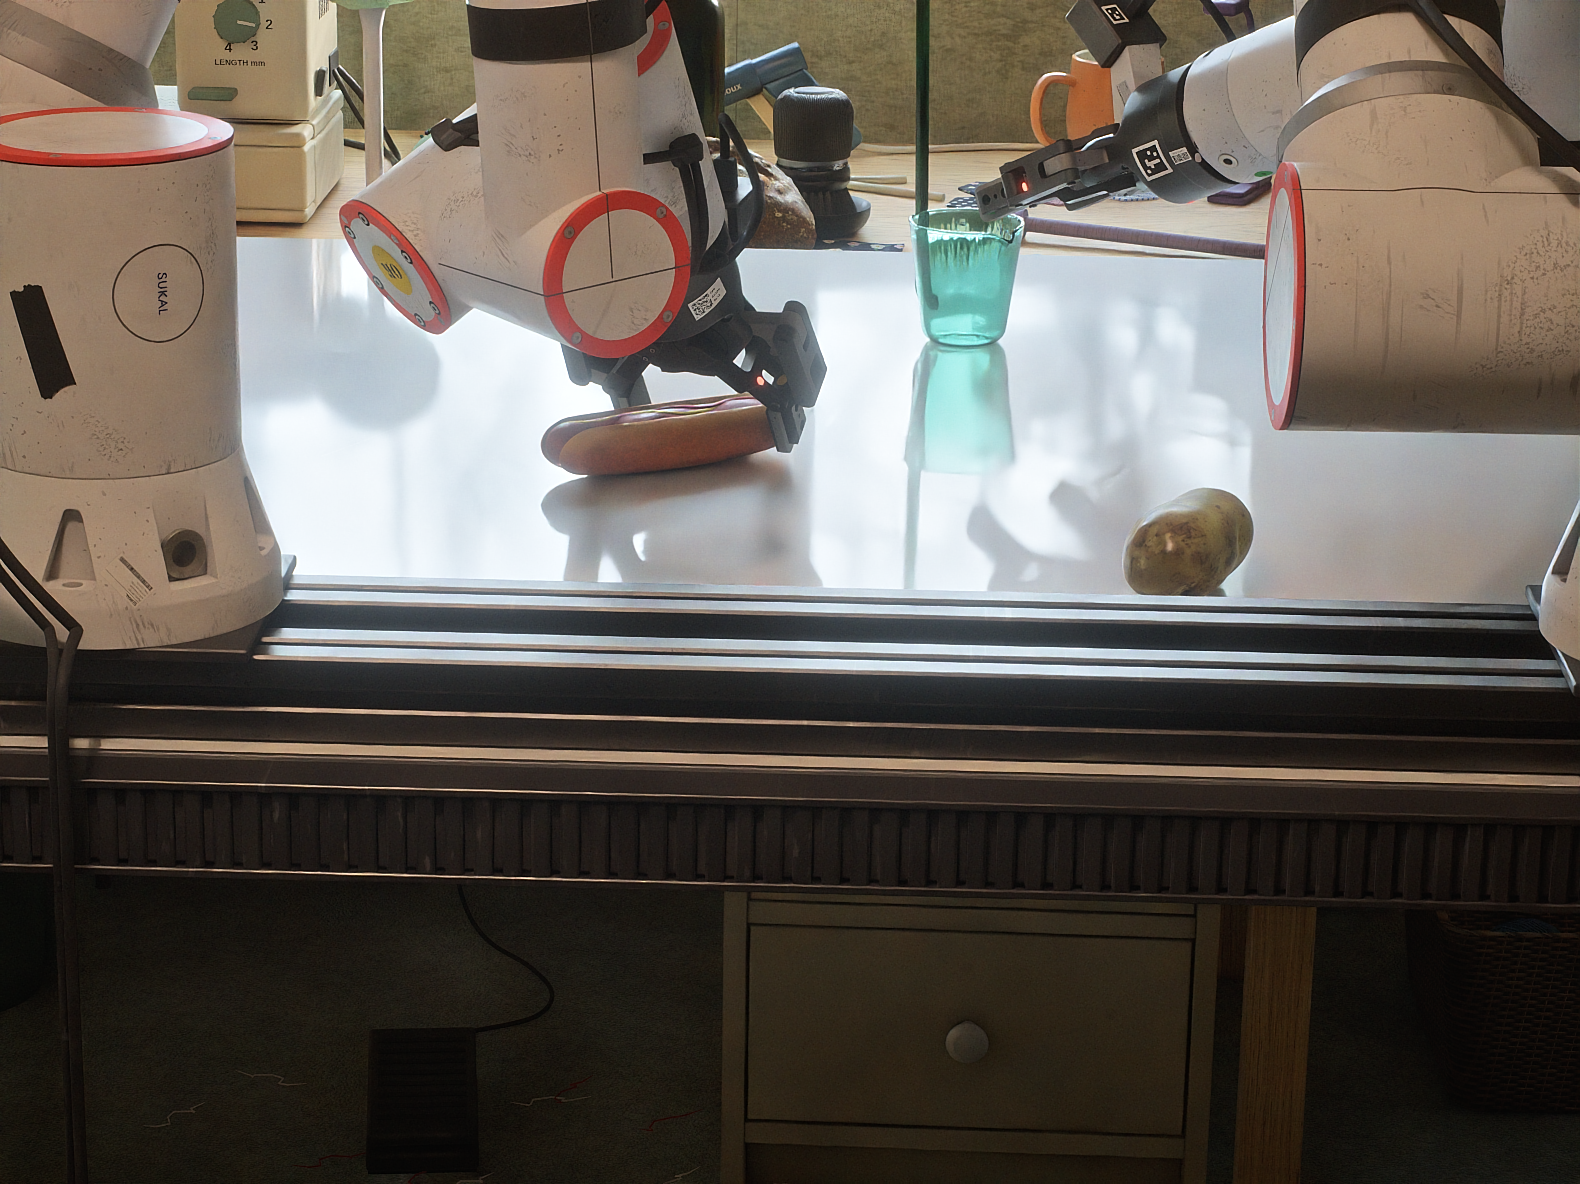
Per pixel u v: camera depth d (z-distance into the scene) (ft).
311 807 5.501
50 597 5.467
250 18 9.695
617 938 11.721
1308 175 5.458
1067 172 7.359
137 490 5.528
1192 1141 9.966
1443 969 10.549
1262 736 5.573
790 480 6.956
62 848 5.446
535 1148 10.356
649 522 6.696
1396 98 5.497
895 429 7.292
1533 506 6.876
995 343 7.930
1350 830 5.468
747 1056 10.078
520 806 5.495
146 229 5.427
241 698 5.626
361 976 11.419
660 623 5.822
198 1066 10.809
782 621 5.815
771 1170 10.161
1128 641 5.809
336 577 5.937
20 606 5.537
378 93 9.432
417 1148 10.211
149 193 5.414
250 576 5.643
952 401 7.491
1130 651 5.663
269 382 7.543
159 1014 11.138
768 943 9.864
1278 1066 9.751
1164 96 7.306
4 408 5.528
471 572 6.409
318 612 5.833
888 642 5.821
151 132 5.557
